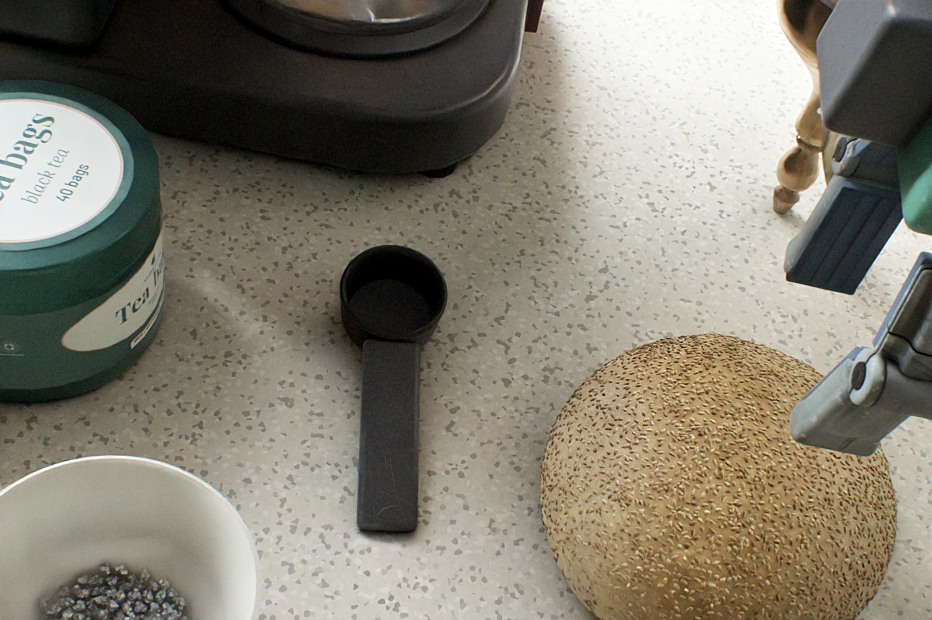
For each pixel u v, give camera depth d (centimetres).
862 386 33.9
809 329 57.2
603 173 61.7
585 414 46.2
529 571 47.5
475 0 61.3
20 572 41.8
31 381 47.7
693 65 68.0
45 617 42.1
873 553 43.8
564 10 69.4
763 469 43.1
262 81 56.0
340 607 45.5
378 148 57.1
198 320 52.7
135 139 48.0
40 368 47.2
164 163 58.0
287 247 55.9
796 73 68.8
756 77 68.1
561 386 53.2
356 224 57.3
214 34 57.6
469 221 58.4
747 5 72.1
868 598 44.5
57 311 45.3
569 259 57.8
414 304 53.8
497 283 56.3
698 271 58.5
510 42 60.2
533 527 48.7
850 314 58.1
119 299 47.0
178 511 42.2
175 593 43.0
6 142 46.9
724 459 43.2
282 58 57.2
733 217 61.1
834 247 40.1
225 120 56.8
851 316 58.1
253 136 57.3
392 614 45.7
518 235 58.3
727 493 42.8
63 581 42.9
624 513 43.3
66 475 41.2
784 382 45.9
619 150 62.9
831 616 43.4
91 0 53.5
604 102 65.0
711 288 57.9
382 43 58.3
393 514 47.4
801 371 47.0
